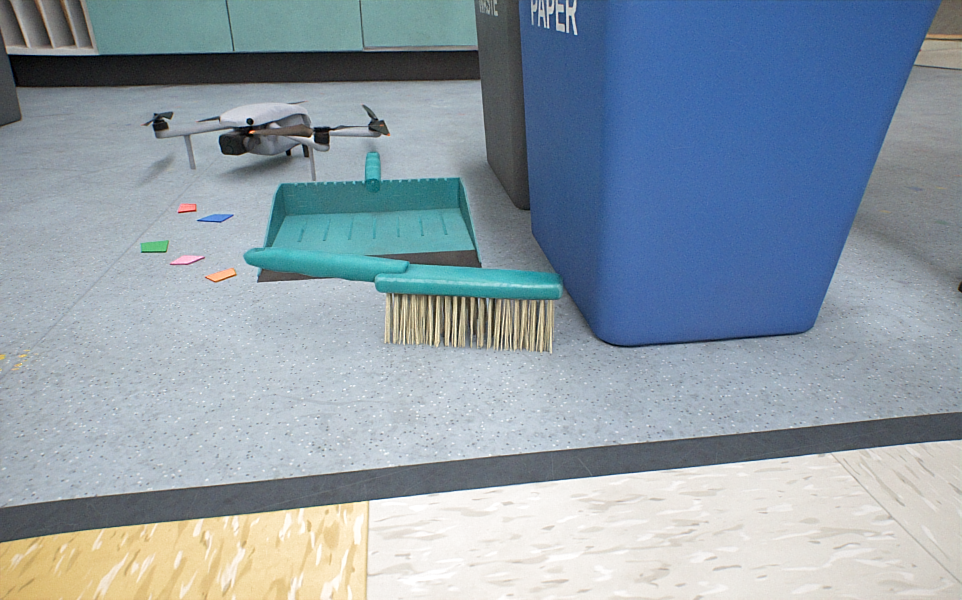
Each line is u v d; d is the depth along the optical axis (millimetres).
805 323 560
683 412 466
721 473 407
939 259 727
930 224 835
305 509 380
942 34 3595
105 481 402
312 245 761
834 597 324
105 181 1032
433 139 1329
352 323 591
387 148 1252
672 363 526
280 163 1139
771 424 453
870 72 457
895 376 508
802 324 560
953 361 528
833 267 539
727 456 419
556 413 464
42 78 2020
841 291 651
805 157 482
